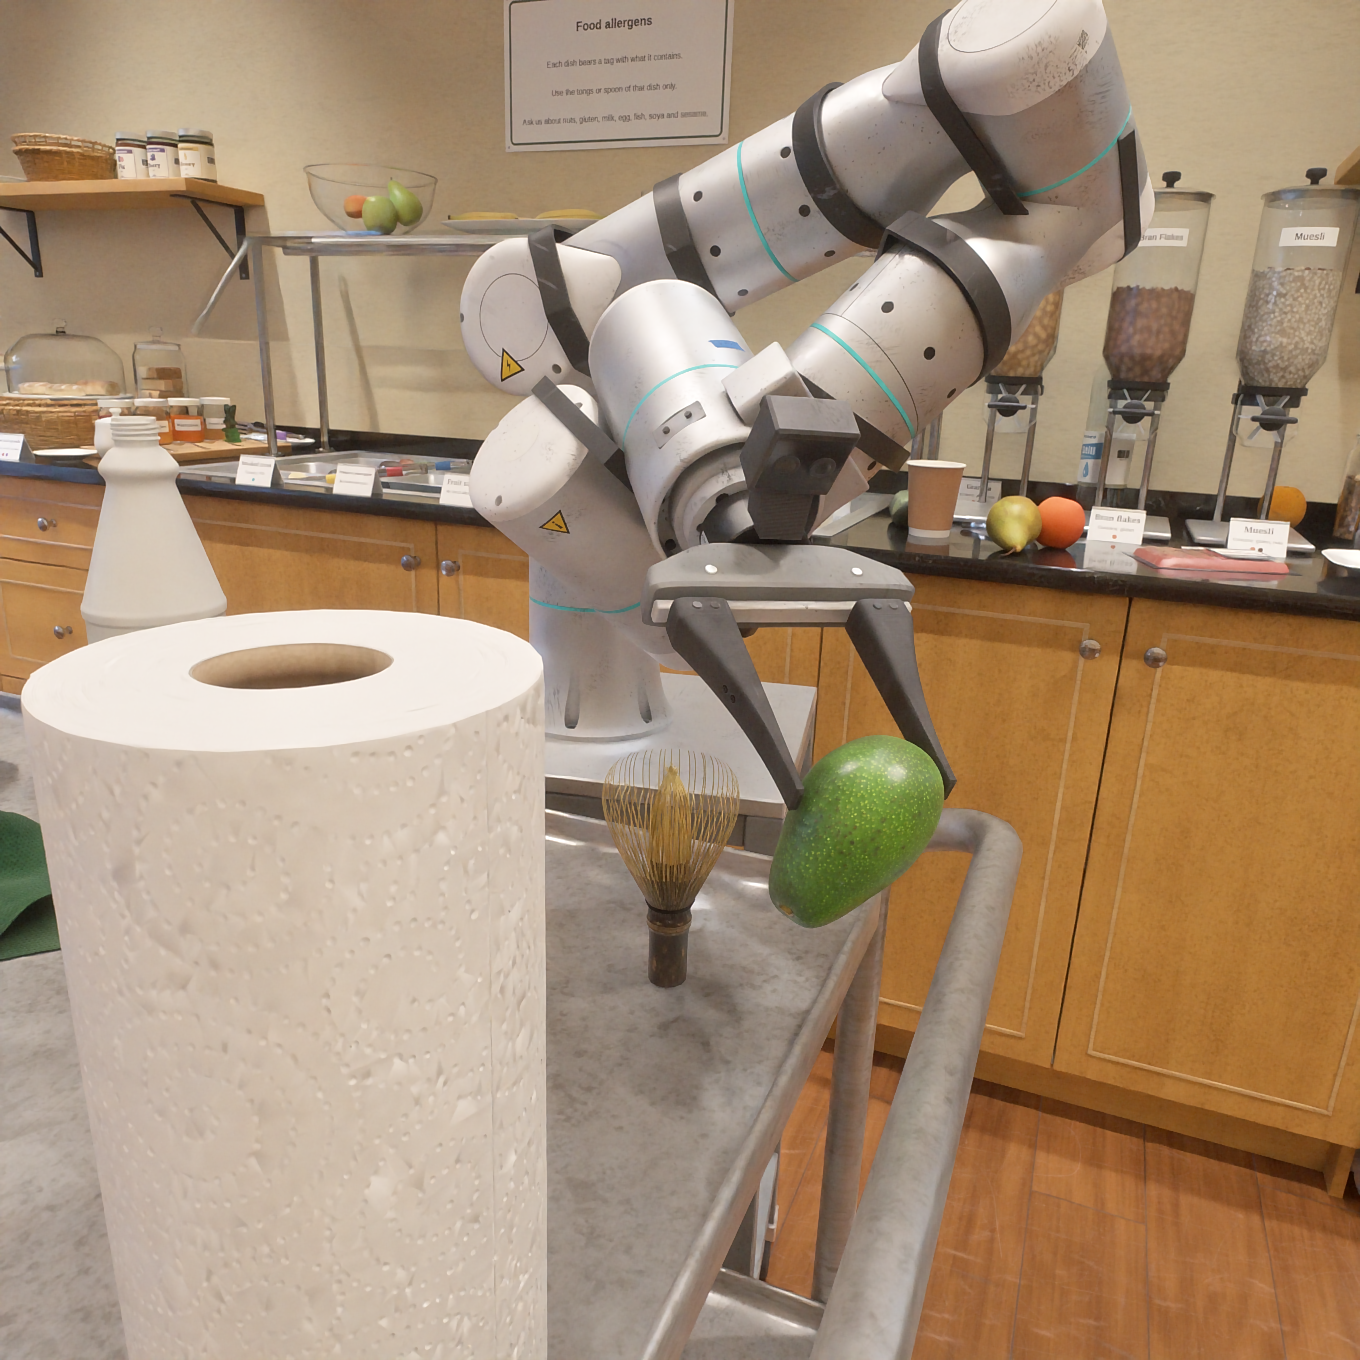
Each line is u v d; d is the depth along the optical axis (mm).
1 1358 321
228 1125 222
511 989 253
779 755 415
